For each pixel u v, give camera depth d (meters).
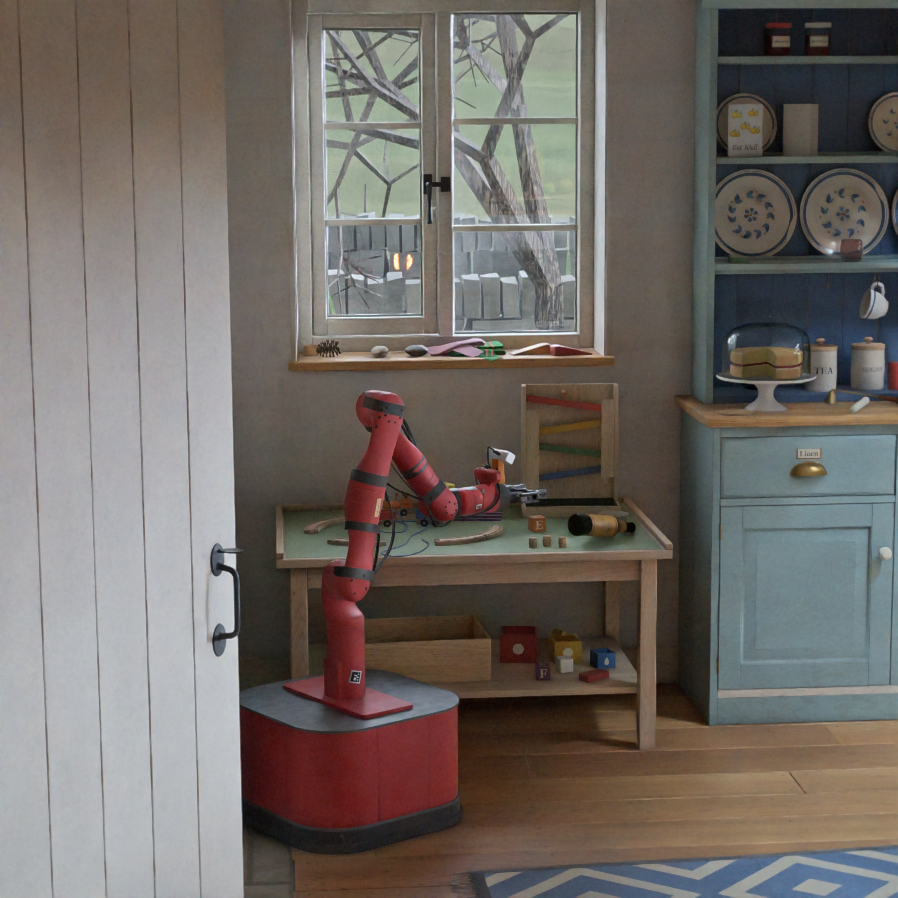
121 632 3.194
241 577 6.155
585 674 5.702
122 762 3.219
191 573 3.370
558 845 4.914
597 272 6.232
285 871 4.756
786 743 5.694
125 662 3.210
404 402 6.112
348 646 5.020
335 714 4.949
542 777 5.417
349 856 4.850
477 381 6.120
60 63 2.963
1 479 2.899
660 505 6.225
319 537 5.720
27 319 2.930
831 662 5.861
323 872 4.749
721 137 6.020
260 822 5.013
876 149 6.096
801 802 5.208
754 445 5.742
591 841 4.939
